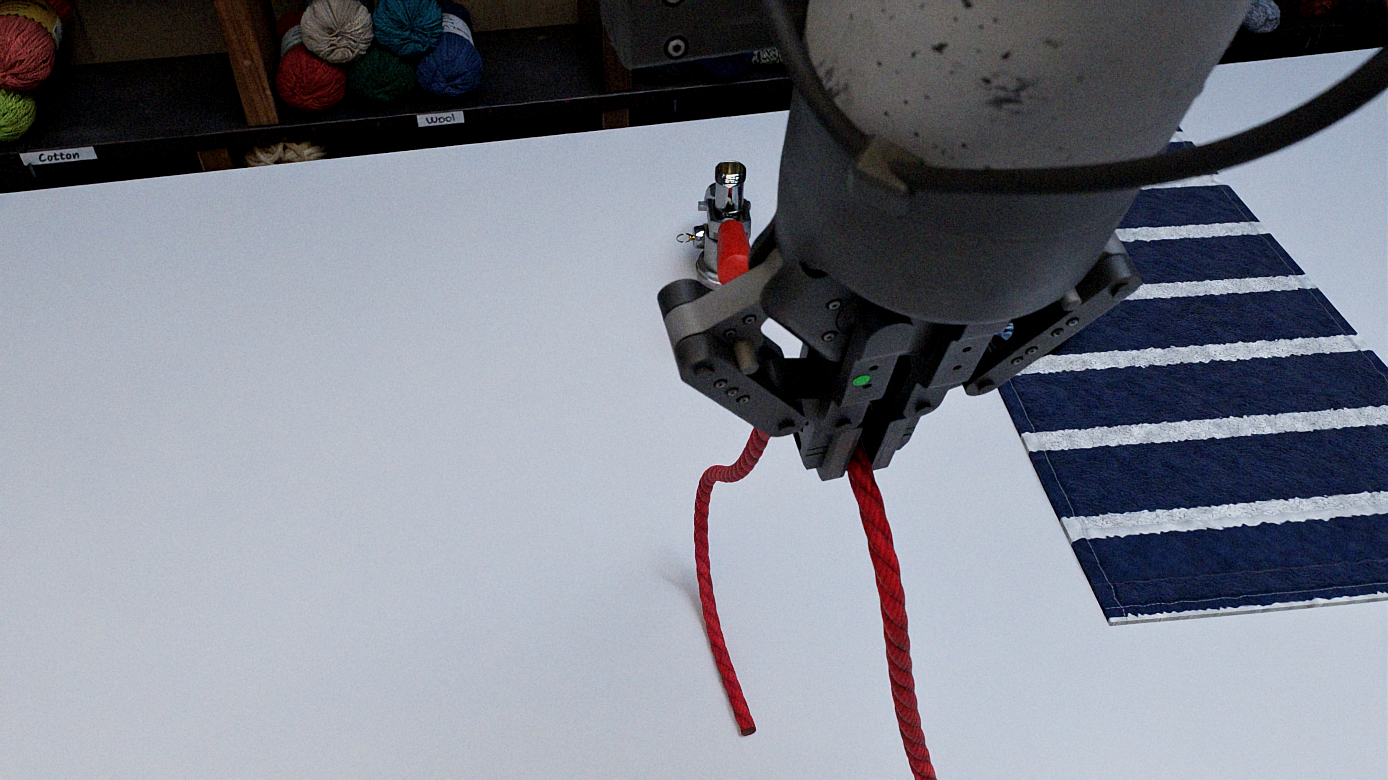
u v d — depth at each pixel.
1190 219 0.945
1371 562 0.676
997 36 0.170
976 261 0.214
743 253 0.737
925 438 0.749
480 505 0.695
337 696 0.594
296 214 0.921
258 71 1.366
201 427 0.738
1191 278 0.883
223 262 0.870
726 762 0.572
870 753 0.578
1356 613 0.652
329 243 0.893
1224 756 0.582
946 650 0.626
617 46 0.271
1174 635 0.637
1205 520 0.697
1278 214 0.962
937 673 0.614
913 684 0.378
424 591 0.645
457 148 1.004
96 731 0.575
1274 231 0.943
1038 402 0.772
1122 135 0.187
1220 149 0.154
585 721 0.587
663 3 0.260
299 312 0.828
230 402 0.756
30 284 0.844
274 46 1.488
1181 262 0.899
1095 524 0.692
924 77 0.182
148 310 0.825
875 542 0.346
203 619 0.627
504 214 0.930
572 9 1.656
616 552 0.670
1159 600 0.650
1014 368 0.316
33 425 0.735
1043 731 0.590
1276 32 1.709
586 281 0.865
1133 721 0.596
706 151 1.012
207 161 1.429
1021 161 0.189
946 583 0.660
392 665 0.609
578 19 1.646
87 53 1.528
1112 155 0.191
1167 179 0.161
